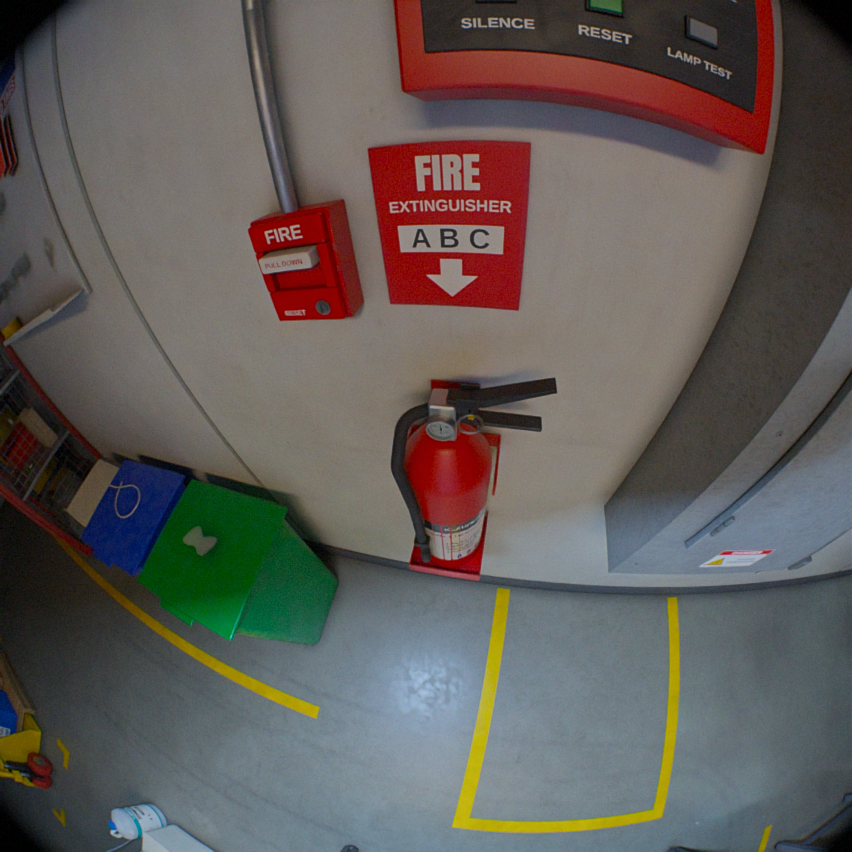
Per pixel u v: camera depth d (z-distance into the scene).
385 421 0.545
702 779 0.500
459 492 0.406
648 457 0.450
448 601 1.166
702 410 0.312
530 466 0.563
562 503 0.641
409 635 1.085
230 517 0.768
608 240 0.256
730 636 0.874
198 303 0.405
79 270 0.347
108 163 0.203
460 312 0.361
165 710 0.782
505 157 0.214
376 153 0.227
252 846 0.433
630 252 0.258
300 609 0.911
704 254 0.229
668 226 0.223
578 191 0.228
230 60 0.137
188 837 0.358
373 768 0.746
